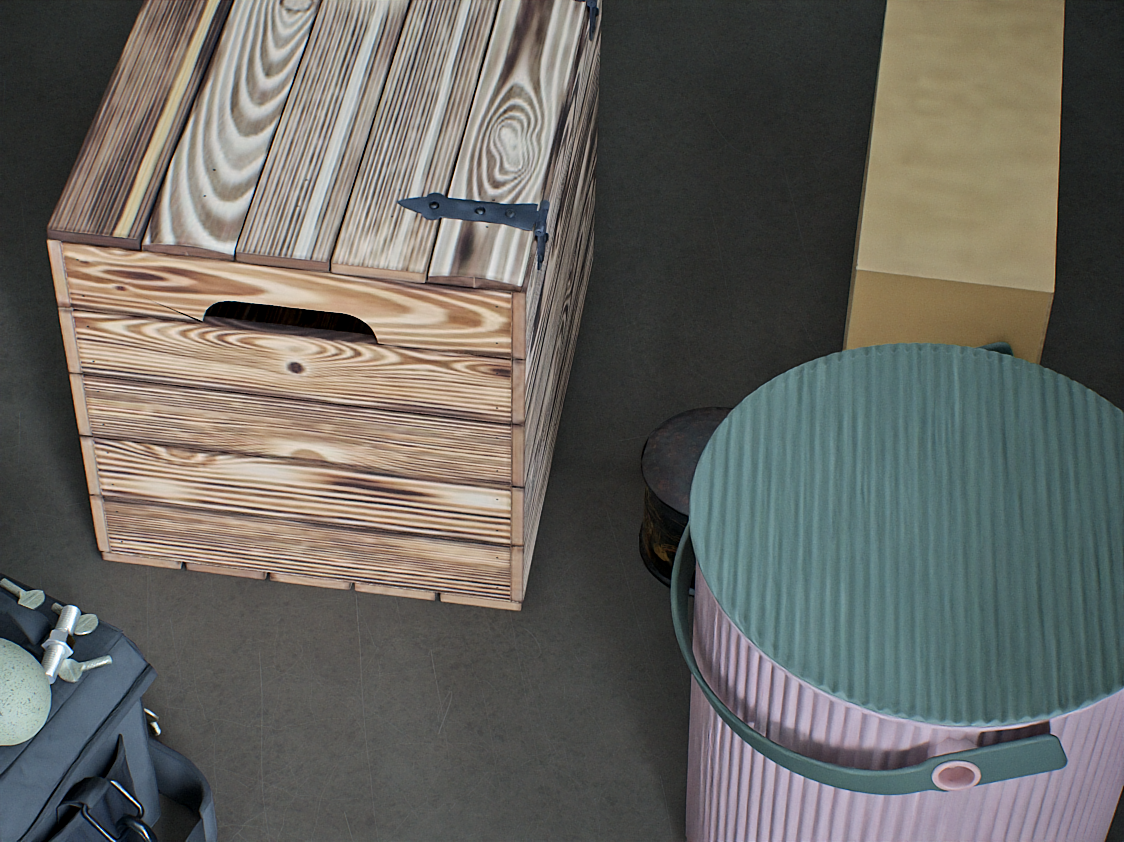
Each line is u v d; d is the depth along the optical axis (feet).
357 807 6.039
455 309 5.754
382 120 6.045
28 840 5.301
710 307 7.247
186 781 5.926
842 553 5.150
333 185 5.880
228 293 5.822
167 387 6.070
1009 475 5.314
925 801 5.088
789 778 5.228
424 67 6.186
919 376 5.511
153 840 5.378
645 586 6.527
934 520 5.221
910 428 5.402
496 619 6.443
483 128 6.031
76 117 7.784
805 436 5.375
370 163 5.936
